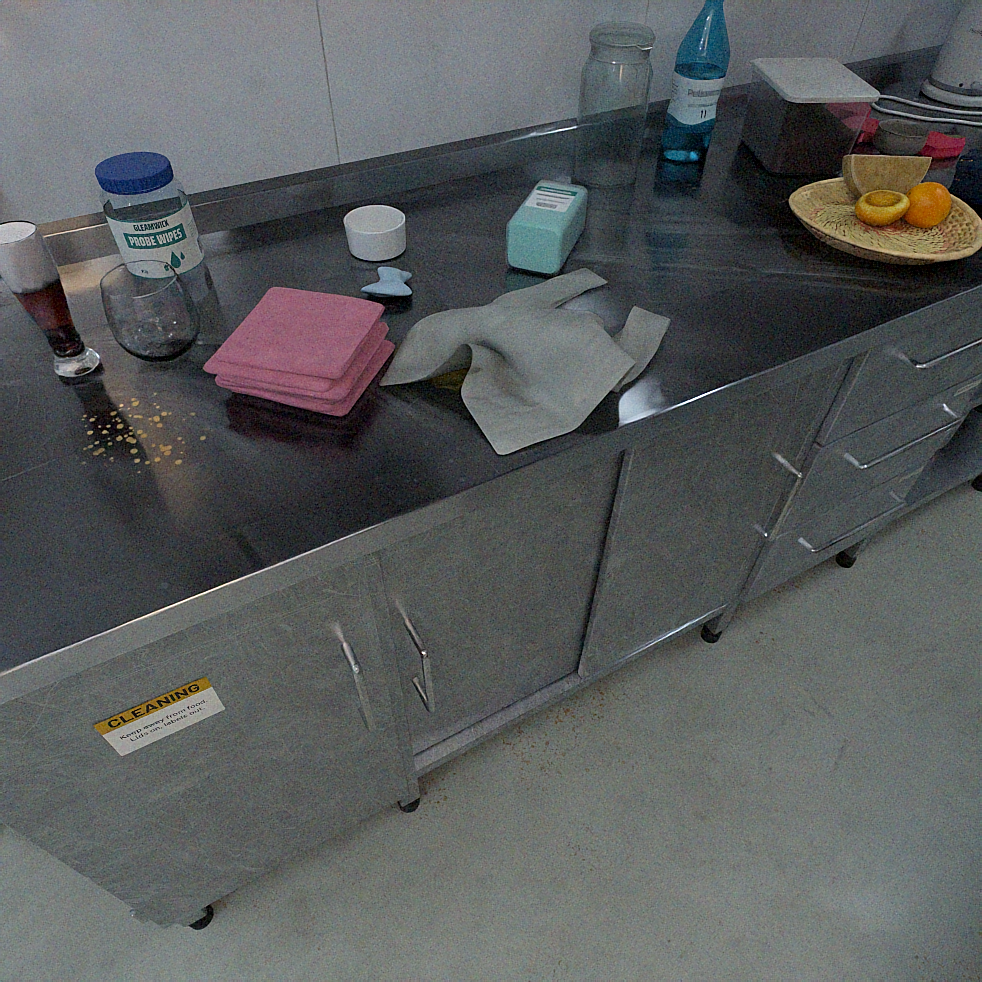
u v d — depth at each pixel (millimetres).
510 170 1246
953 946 1194
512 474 728
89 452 737
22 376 824
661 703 1493
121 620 596
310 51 1010
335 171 1119
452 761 1402
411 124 1152
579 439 761
